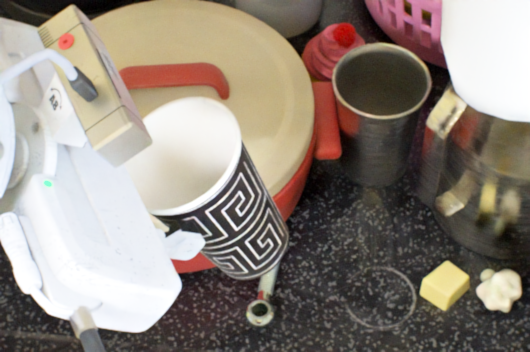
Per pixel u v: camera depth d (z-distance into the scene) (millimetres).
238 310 957
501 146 882
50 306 602
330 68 1043
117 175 687
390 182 1021
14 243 614
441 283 948
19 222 630
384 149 974
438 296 950
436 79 1094
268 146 937
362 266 980
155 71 941
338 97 947
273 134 943
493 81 449
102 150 620
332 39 1033
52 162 648
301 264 982
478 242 971
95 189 665
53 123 650
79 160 674
